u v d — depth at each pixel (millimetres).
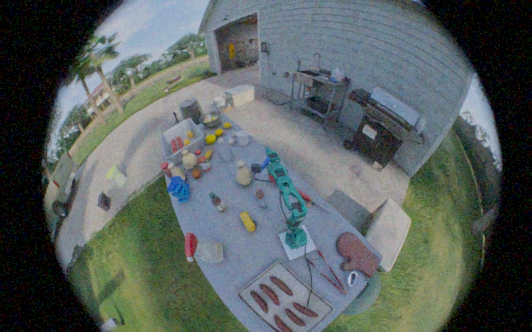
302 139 2190
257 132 2304
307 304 435
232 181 836
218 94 3564
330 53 1702
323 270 534
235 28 4445
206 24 3340
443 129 846
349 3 687
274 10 1574
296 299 458
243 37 5136
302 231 622
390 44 832
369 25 824
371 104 1355
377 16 600
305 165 1868
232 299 455
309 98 2408
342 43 1398
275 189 802
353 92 1493
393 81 1207
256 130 2340
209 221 685
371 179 1719
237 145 1026
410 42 549
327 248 598
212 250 476
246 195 780
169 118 2937
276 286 500
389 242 850
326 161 1912
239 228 669
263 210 727
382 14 510
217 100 2901
